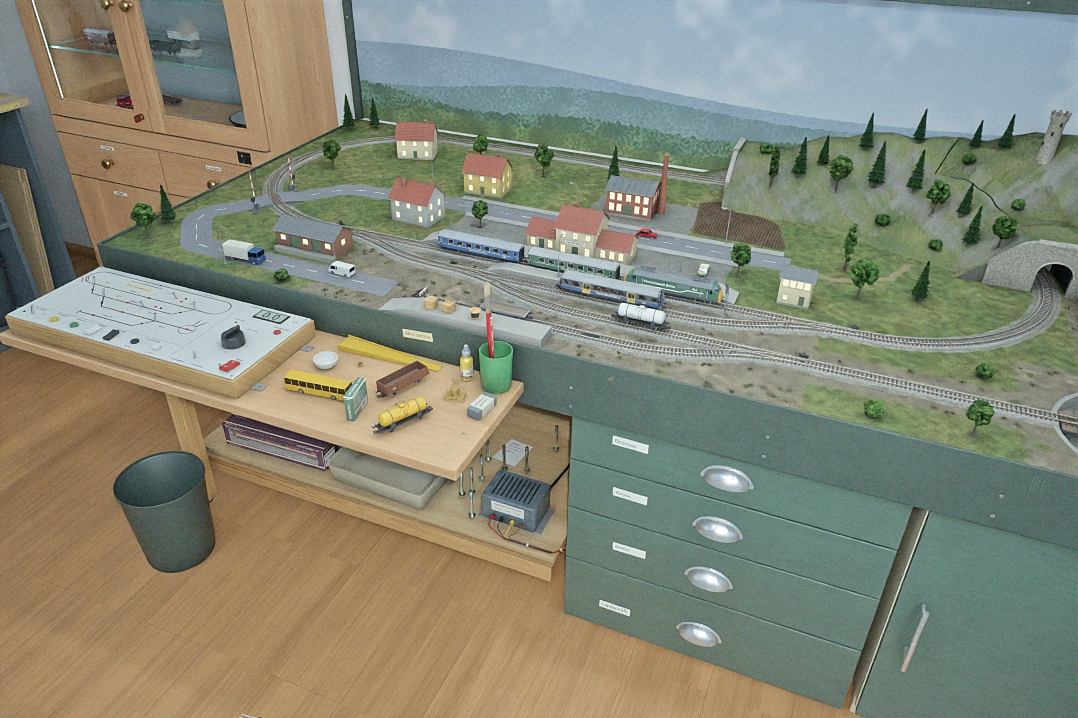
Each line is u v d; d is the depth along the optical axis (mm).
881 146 2124
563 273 1822
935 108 2094
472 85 2565
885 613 1689
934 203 1969
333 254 1888
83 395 2858
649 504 1719
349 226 2057
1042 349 1614
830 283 1836
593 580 1908
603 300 1740
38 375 2956
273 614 2084
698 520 1685
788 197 2144
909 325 1685
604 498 1761
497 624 2067
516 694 1902
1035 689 1570
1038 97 1996
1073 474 1303
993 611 1518
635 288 1693
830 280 1848
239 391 1574
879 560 1560
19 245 3022
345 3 2578
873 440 1395
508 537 2075
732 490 1580
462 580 2185
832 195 2120
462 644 2015
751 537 1655
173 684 1914
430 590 2155
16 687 1904
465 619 2078
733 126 2314
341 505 2223
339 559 2241
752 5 2139
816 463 1463
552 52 2411
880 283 1839
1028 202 1910
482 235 2024
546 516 2134
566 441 2400
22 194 3043
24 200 3052
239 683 1918
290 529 2333
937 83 2064
